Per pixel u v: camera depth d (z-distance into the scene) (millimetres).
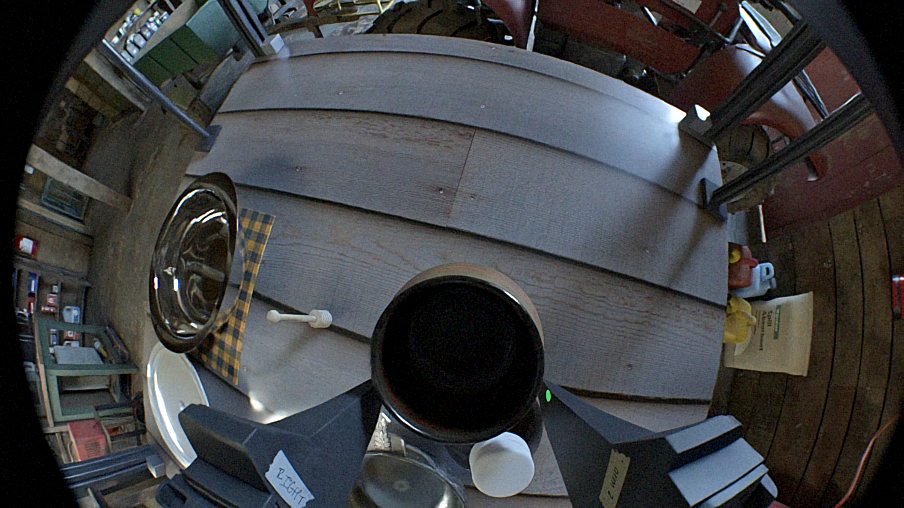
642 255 323
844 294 353
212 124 366
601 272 318
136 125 1300
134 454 171
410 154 343
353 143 347
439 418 106
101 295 937
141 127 1284
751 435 669
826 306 450
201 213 309
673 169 350
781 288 749
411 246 321
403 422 86
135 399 690
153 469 191
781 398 580
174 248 286
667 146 358
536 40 813
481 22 618
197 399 237
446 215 328
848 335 297
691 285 316
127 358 846
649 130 363
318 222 325
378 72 375
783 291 733
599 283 315
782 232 916
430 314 137
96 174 1227
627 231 328
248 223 323
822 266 497
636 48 644
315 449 59
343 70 378
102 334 736
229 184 266
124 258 1012
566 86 373
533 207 331
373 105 360
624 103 372
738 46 410
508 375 129
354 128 352
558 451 88
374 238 322
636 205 336
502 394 122
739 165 654
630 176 344
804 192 720
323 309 305
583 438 73
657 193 341
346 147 346
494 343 135
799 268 643
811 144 123
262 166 342
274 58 397
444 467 234
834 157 443
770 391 663
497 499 264
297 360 293
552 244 323
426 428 88
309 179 337
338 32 1324
